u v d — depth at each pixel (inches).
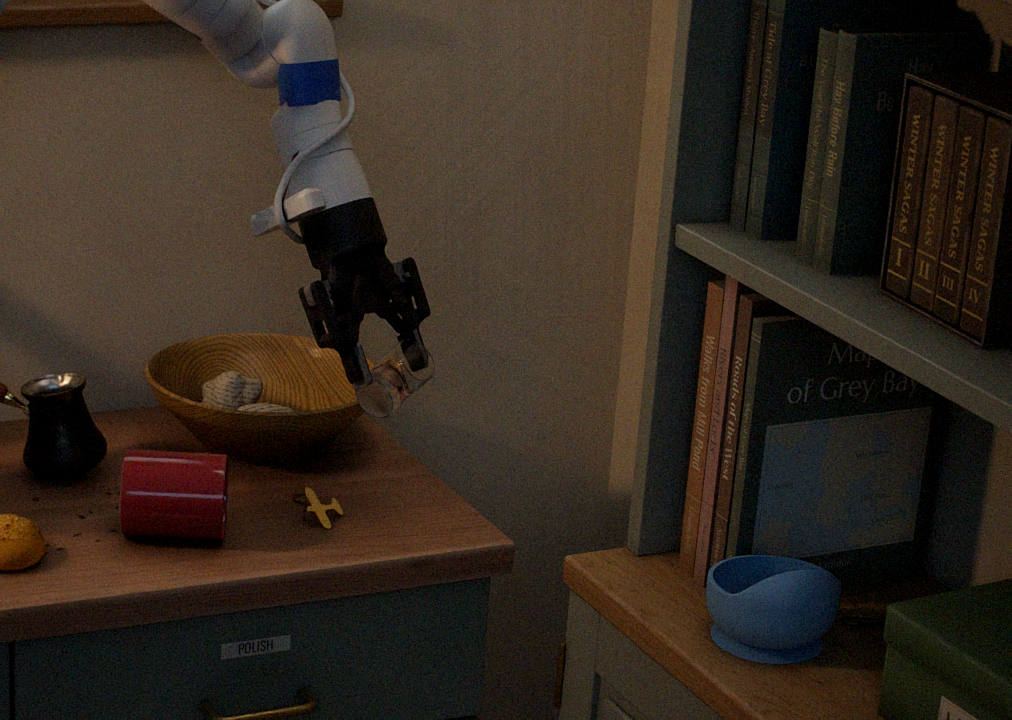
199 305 98.53
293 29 83.43
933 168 73.29
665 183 82.76
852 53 75.60
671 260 83.27
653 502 86.50
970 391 68.35
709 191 83.05
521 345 106.68
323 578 84.08
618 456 110.47
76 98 92.92
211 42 83.21
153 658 82.63
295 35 83.42
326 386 97.16
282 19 83.54
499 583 110.53
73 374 90.38
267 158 97.73
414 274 86.59
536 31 101.64
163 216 96.41
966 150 71.52
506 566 87.65
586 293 107.38
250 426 89.88
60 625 79.75
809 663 79.31
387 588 85.51
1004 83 73.84
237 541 85.56
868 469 84.28
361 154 99.71
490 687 112.34
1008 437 82.29
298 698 86.06
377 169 100.30
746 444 81.38
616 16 103.25
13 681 80.49
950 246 72.69
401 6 98.25
